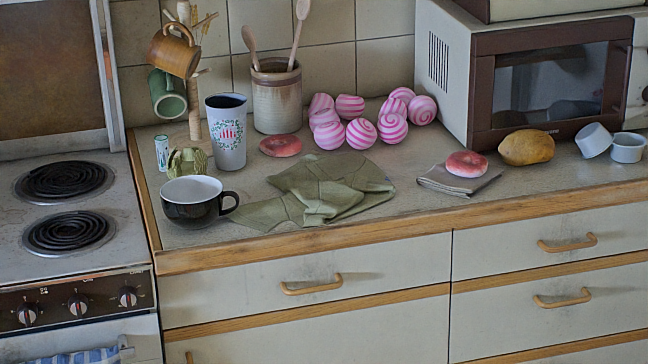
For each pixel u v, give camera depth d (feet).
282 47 7.773
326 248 6.422
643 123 7.324
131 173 7.150
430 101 7.525
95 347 6.161
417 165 7.011
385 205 6.491
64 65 7.192
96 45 7.083
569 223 6.843
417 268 6.681
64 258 6.105
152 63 6.897
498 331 7.095
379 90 8.146
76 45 7.152
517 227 6.745
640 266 7.170
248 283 6.393
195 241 6.143
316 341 6.727
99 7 6.963
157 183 6.877
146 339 6.231
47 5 6.982
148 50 6.824
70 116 7.366
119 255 6.117
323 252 6.437
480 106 6.913
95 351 5.975
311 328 6.670
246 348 6.605
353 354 6.854
